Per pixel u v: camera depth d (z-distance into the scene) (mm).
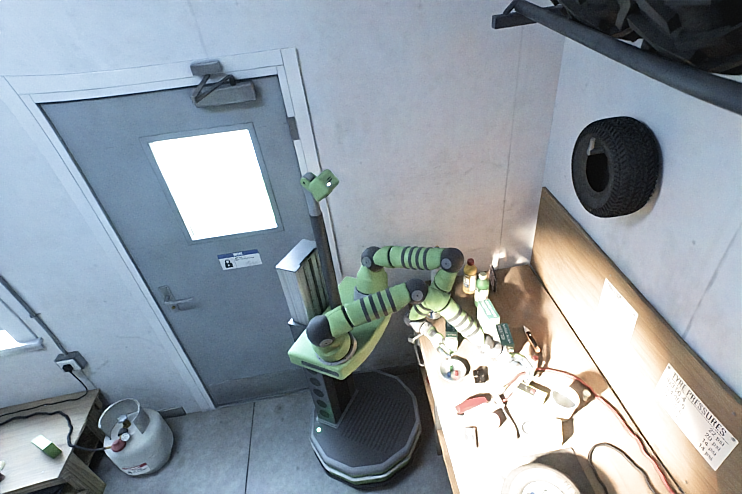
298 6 1639
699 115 1242
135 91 1729
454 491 2171
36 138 1789
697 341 1382
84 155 1867
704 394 1365
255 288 2418
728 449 1330
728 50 709
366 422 2502
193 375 2747
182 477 2647
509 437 1745
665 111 1357
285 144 1948
